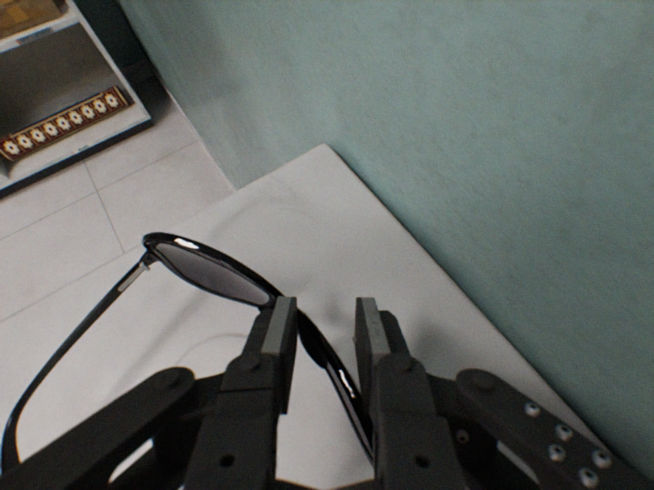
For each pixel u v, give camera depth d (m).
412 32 0.122
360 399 0.103
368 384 0.096
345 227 0.204
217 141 0.908
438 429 0.061
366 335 0.100
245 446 0.057
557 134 0.096
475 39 0.102
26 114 1.491
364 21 0.140
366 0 0.133
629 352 0.116
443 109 0.129
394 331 0.110
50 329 0.185
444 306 0.180
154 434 0.070
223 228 0.208
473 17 0.099
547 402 0.157
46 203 1.377
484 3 0.094
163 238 0.133
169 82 1.226
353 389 0.104
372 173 0.211
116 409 0.071
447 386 0.086
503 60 0.098
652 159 0.080
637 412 0.128
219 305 0.186
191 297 0.189
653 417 0.123
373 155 0.197
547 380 0.169
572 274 0.119
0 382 0.174
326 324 0.179
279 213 0.211
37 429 0.163
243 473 0.053
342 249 0.198
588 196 0.098
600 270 0.108
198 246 0.130
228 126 0.604
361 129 0.193
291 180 0.222
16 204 1.382
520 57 0.093
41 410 0.167
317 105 0.226
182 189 1.374
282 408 0.098
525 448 0.065
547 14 0.082
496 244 0.146
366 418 0.101
